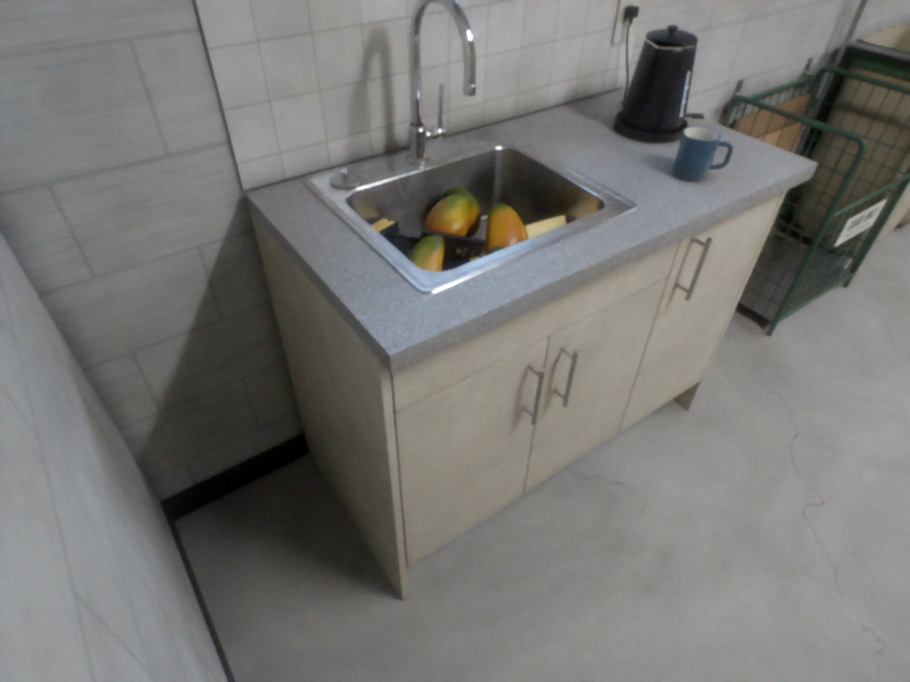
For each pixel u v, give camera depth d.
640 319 1.391
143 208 1.144
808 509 1.732
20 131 0.966
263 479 1.777
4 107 0.937
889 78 2.233
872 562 1.614
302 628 1.458
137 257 1.191
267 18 1.076
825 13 2.157
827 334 2.316
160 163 1.116
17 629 0.360
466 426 1.200
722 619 1.493
